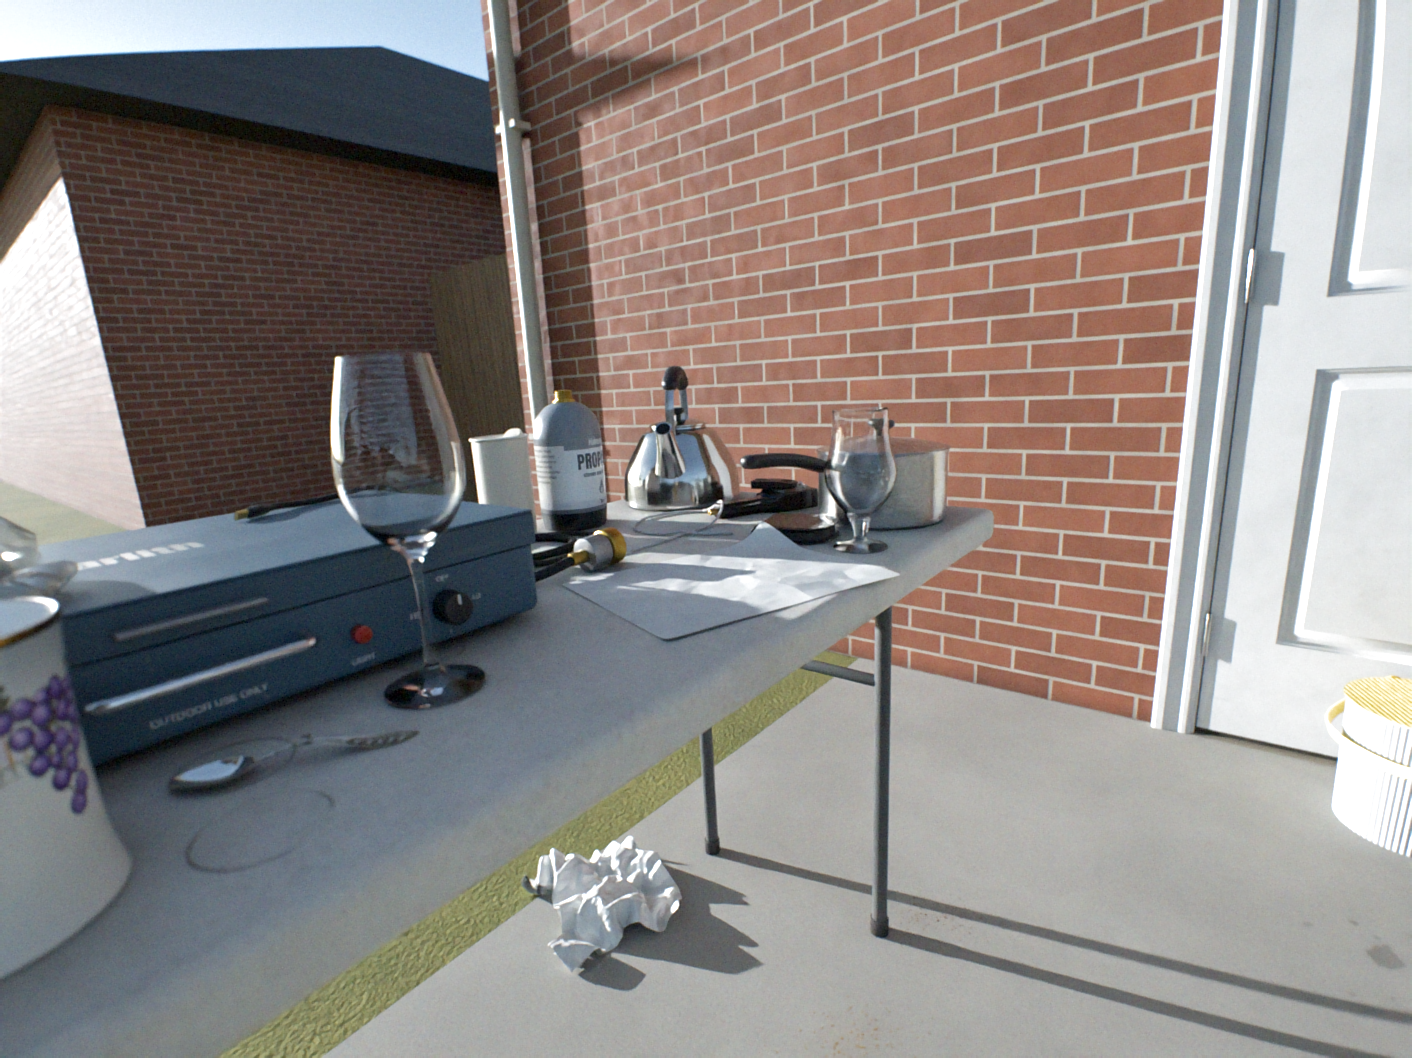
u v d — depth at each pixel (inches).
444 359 214.77
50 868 10.54
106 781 15.30
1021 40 62.81
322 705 18.57
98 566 19.10
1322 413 55.54
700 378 95.17
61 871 10.69
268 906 11.18
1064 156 62.69
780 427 88.65
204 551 20.24
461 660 21.17
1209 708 64.79
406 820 13.29
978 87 65.89
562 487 38.28
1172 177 58.08
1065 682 72.78
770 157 81.32
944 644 80.68
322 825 13.27
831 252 79.10
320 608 18.72
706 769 51.89
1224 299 57.34
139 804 14.32
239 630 17.23
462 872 13.36
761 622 22.88
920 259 72.93
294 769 15.38
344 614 19.25
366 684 19.78
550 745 15.81
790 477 89.33
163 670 16.06
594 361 107.70
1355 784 50.92
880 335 77.56
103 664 15.17
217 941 10.50
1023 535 72.34
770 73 79.01
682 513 42.25
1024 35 62.58
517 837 14.34
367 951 12.03
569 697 18.21
